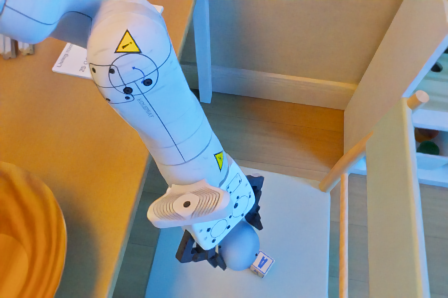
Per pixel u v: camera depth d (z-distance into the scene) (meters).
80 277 0.517
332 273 1.237
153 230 1.294
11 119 0.638
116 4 0.303
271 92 1.527
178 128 0.345
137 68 0.277
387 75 1.085
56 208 0.481
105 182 0.586
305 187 0.898
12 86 0.671
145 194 1.356
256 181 0.515
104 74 0.278
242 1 1.169
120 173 0.594
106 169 0.597
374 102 1.168
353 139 1.345
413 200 0.499
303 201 0.881
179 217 0.375
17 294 0.500
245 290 0.783
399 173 0.542
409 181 0.513
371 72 1.246
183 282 0.788
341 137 1.489
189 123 0.352
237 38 1.313
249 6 1.182
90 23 0.313
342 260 0.705
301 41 1.278
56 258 0.471
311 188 0.897
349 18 1.162
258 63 1.411
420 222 0.484
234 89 1.548
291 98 1.541
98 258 0.530
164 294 0.776
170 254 0.816
